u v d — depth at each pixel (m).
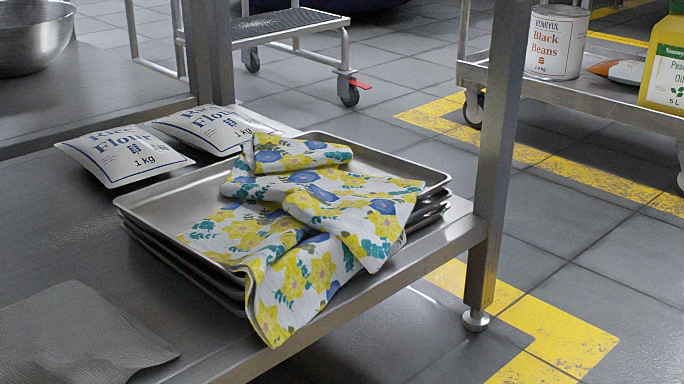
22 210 1.061
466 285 1.129
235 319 0.822
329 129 1.975
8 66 1.610
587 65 1.989
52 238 0.986
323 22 1.988
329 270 0.849
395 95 2.252
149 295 0.864
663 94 1.561
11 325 0.797
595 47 2.072
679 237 1.440
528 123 2.034
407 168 1.089
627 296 1.247
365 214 0.886
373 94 2.259
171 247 0.882
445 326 1.165
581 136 1.946
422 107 2.150
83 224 1.024
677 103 1.545
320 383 1.038
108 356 0.742
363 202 0.920
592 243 1.415
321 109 2.125
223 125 1.251
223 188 1.007
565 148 1.866
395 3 3.130
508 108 0.969
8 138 1.323
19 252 0.951
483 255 1.081
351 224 0.861
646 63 1.578
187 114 1.295
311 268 0.822
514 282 1.285
